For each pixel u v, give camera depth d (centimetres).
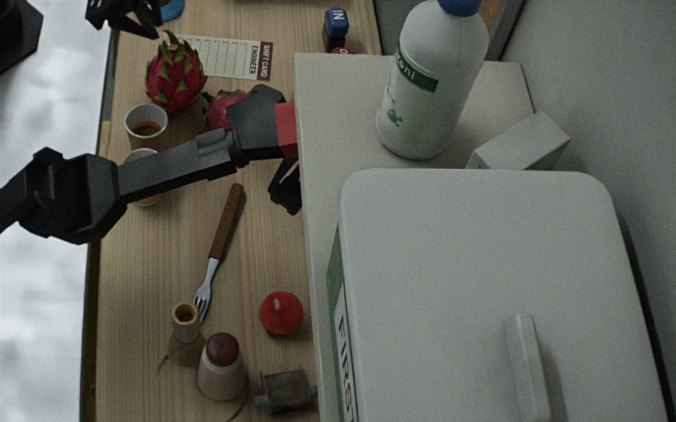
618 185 60.0
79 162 92.0
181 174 88.0
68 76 135.5
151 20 102.1
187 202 115.4
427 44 59.1
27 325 111.2
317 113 71.1
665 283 53.2
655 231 54.6
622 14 58.3
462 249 52.5
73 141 128.8
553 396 47.9
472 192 54.9
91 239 88.5
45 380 107.5
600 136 62.8
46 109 131.2
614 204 60.7
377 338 48.3
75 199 88.5
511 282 51.7
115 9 94.8
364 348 47.9
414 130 66.4
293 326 104.5
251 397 102.0
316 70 73.6
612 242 54.6
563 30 68.9
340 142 69.8
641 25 55.6
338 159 68.8
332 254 58.7
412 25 59.8
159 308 106.3
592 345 50.2
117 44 145.6
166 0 131.6
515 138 62.5
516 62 80.0
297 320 104.5
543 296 51.5
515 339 47.8
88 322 170.4
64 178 88.4
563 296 51.8
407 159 69.9
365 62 75.1
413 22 59.8
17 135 127.7
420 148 68.3
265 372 104.1
